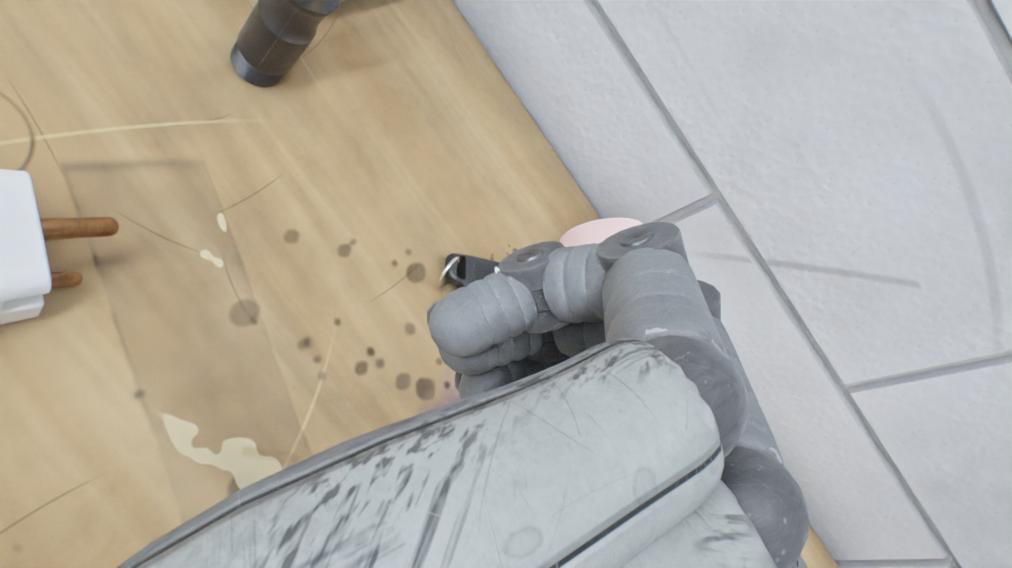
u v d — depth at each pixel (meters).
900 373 0.531
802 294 0.532
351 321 0.394
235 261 0.360
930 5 0.393
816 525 0.653
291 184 0.397
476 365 0.128
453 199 0.480
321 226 0.401
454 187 0.484
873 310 0.508
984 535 0.560
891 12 0.404
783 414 0.604
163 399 0.315
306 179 0.405
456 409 0.066
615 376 0.066
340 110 0.439
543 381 0.068
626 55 0.513
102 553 0.281
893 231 0.470
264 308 0.362
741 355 0.594
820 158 0.471
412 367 0.411
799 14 0.431
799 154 0.477
